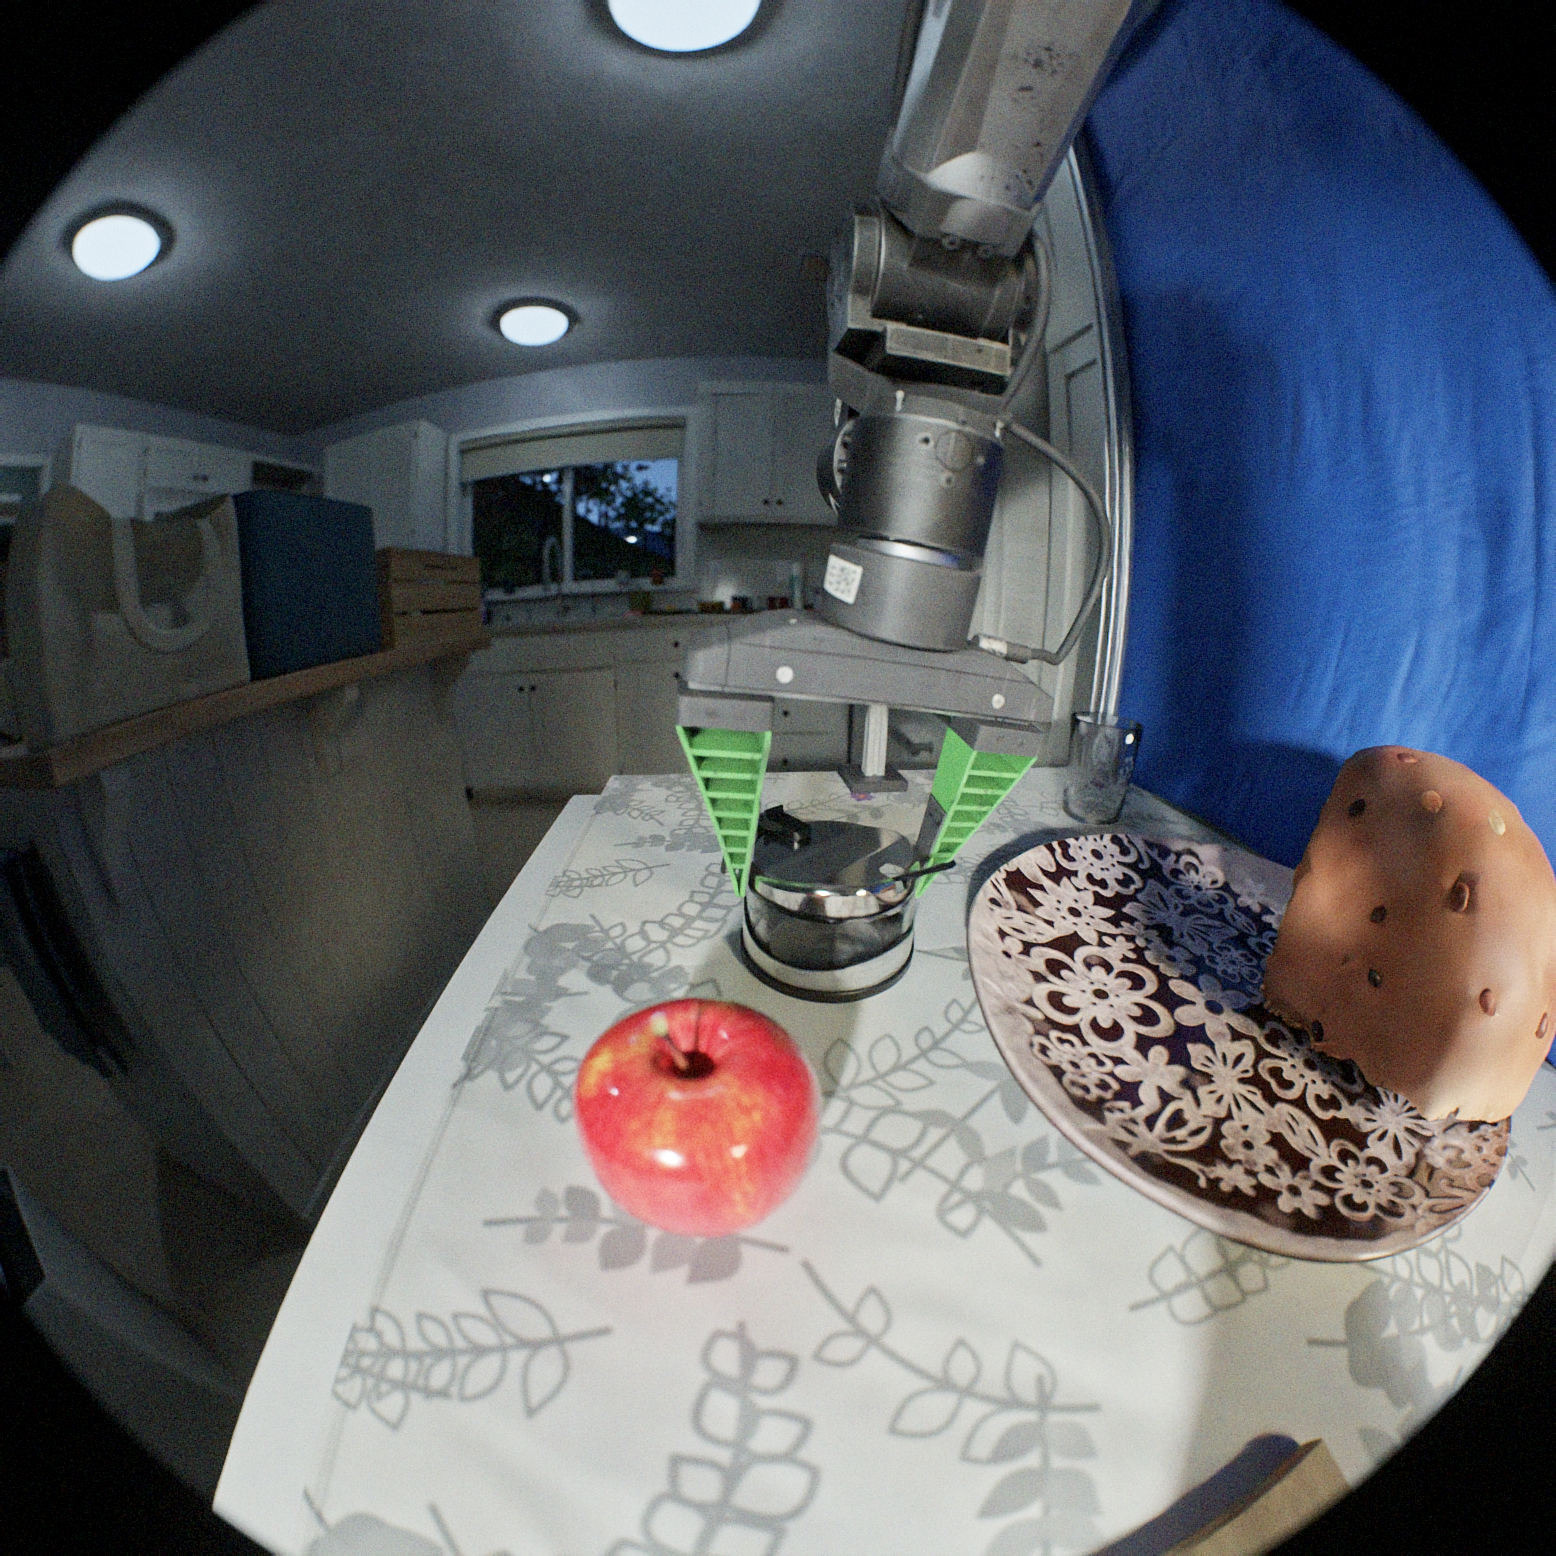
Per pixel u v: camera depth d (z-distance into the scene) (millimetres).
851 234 116
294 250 718
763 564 2760
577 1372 74
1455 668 151
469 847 1322
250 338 1040
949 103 60
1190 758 450
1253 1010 178
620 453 2515
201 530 315
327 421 2145
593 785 2459
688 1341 88
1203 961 222
